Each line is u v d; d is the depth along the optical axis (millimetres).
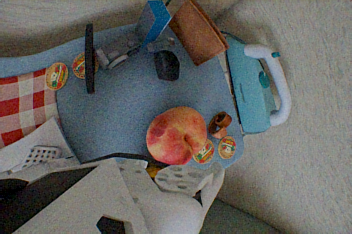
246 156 605
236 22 428
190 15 236
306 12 250
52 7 197
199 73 319
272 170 479
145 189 50
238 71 343
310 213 366
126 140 258
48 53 208
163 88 288
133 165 73
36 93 197
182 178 61
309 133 318
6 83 180
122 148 254
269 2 297
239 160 653
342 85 241
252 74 317
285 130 398
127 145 257
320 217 349
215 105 327
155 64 266
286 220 445
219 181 96
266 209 530
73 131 225
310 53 264
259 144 522
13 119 180
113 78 256
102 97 247
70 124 224
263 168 524
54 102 213
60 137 203
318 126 293
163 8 194
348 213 302
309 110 304
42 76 203
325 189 316
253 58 314
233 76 358
